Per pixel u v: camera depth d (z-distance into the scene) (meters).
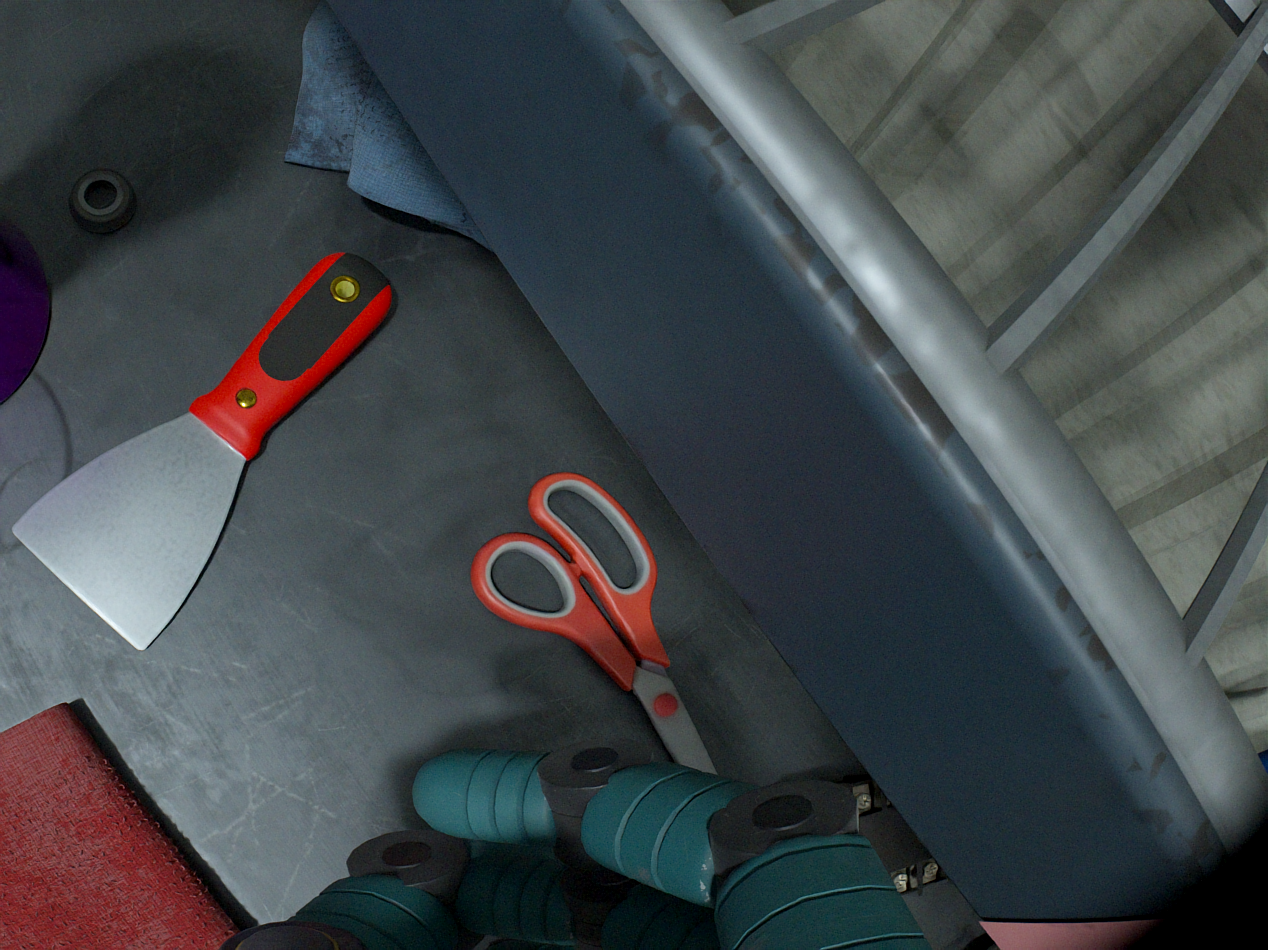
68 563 0.343
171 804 0.292
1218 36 0.295
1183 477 0.347
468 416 0.428
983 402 0.055
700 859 0.134
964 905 0.294
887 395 0.057
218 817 0.293
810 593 0.069
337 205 0.480
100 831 0.261
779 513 0.069
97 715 0.308
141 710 0.315
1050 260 0.403
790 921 0.098
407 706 0.341
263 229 0.463
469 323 0.456
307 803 0.305
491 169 0.090
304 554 0.374
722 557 0.078
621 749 0.180
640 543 0.393
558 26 0.074
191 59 0.513
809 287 0.061
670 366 0.076
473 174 0.094
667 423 0.079
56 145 0.464
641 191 0.072
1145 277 0.356
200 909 0.248
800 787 0.143
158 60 0.508
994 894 0.055
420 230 0.481
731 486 0.074
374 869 0.180
